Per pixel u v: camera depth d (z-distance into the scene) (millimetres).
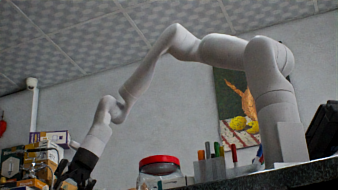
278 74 977
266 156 925
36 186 2688
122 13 2914
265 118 952
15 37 3032
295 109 957
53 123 3439
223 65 1194
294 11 3005
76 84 3531
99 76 3481
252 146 2783
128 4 2841
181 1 2853
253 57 1028
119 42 3188
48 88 3624
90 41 3150
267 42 1016
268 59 996
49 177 2940
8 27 2929
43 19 2894
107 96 1473
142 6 2868
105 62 3393
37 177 2752
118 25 3020
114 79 3413
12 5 2739
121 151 3106
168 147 2991
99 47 3221
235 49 1165
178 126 3035
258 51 1020
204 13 2972
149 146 3045
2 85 3560
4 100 3669
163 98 3178
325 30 2957
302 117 2747
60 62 3345
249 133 2807
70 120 3391
